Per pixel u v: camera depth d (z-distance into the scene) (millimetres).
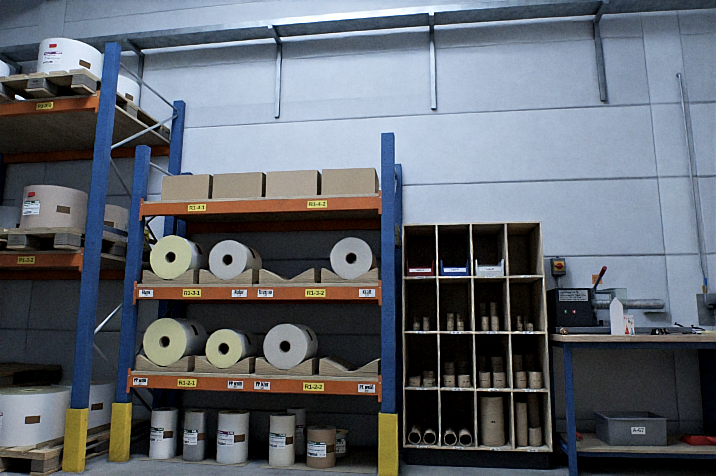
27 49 4831
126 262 3730
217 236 4511
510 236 4125
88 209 3513
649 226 3986
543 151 4209
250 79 4722
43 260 3501
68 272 4610
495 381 3555
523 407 3499
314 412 4137
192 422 3574
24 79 3648
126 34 4683
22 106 3744
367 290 3431
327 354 4195
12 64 5033
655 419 3302
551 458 3680
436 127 4379
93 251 3453
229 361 3567
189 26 4920
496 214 4181
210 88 4769
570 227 4076
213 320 4388
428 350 4072
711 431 3545
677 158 4039
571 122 4214
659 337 3201
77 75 3578
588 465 3485
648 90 4167
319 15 4413
